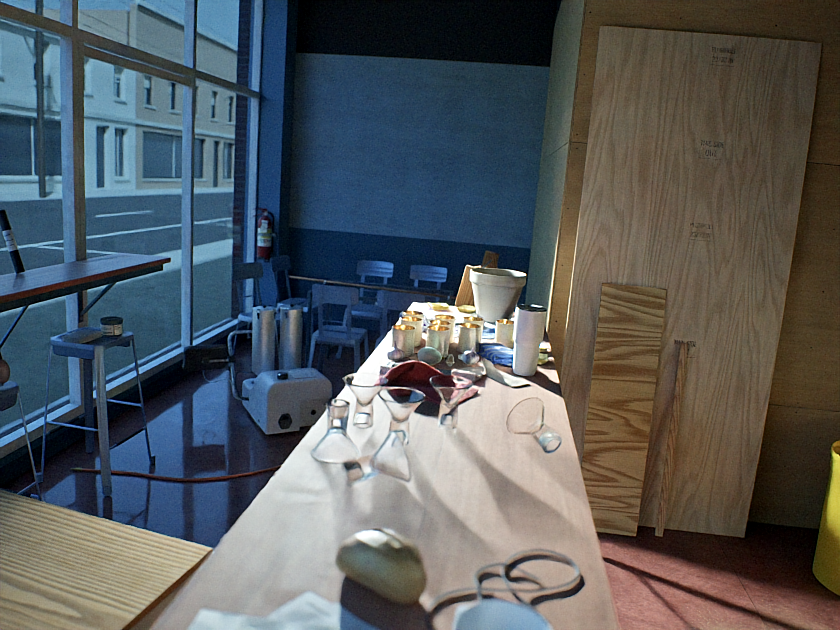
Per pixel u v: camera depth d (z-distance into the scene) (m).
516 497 1.277
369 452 1.432
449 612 0.918
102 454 3.186
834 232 3.106
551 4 5.859
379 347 2.304
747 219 3.080
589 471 3.243
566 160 3.227
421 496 1.252
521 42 5.959
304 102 6.324
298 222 6.570
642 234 3.151
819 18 2.927
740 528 3.281
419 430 1.580
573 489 1.328
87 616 1.242
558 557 1.077
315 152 6.408
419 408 1.730
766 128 3.014
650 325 3.171
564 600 0.963
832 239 3.114
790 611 2.692
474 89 6.096
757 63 2.980
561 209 3.258
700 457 3.259
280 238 6.380
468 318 2.480
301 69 6.265
